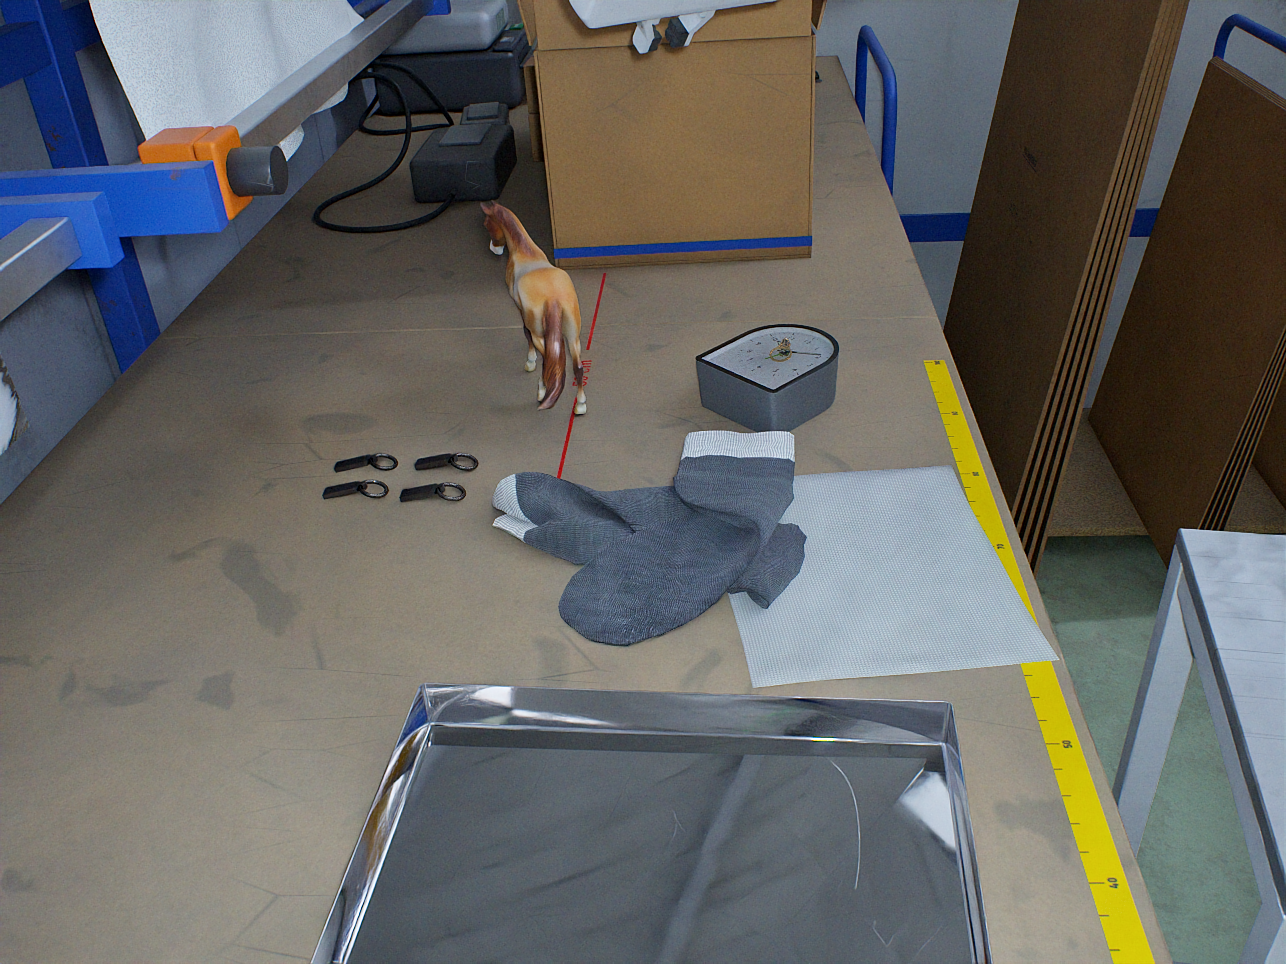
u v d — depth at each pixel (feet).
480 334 3.896
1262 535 3.061
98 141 3.681
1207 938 5.018
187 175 2.148
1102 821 2.017
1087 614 6.932
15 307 1.869
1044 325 5.850
